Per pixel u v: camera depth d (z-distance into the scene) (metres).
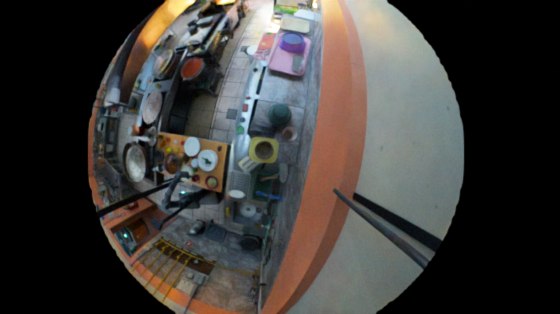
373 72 0.254
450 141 0.051
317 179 0.459
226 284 1.150
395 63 0.161
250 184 1.632
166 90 1.567
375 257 0.150
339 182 0.306
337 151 0.349
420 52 0.065
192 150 1.456
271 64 0.782
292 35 0.697
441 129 0.073
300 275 0.336
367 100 0.294
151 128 1.562
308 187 0.537
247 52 2.031
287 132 0.788
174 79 1.581
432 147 0.096
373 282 0.109
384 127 0.227
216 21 1.489
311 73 0.777
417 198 0.113
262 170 1.631
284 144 0.842
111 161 1.969
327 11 0.447
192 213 2.514
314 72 0.697
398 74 0.162
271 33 1.508
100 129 1.138
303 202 0.556
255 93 1.589
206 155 1.514
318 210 0.387
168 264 1.010
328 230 0.305
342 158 0.315
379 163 0.234
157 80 1.657
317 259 0.309
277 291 0.491
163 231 1.684
